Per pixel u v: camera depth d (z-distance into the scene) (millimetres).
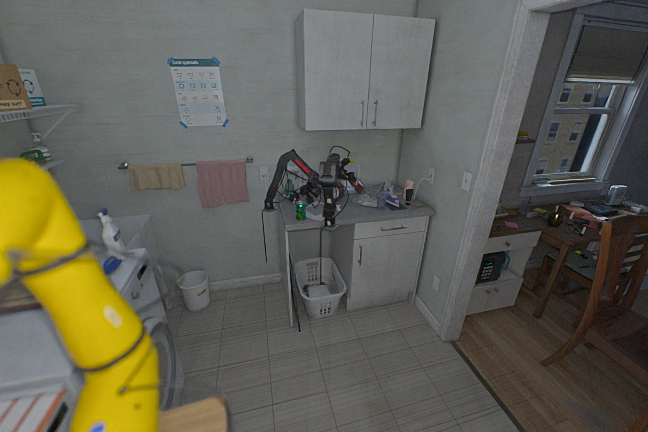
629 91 2344
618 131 2447
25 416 647
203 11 1700
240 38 1804
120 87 1749
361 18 1658
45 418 645
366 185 2473
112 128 1827
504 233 1922
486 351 1973
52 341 848
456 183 1763
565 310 2347
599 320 1642
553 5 1111
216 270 2443
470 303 2155
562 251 2013
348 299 2274
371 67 1786
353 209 1989
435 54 1840
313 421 1545
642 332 1575
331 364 1871
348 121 1890
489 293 2121
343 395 1680
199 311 2296
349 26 1659
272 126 2075
